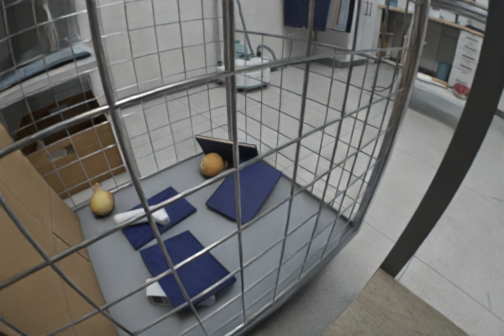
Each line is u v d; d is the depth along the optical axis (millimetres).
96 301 391
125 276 482
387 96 319
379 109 1566
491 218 745
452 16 1995
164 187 721
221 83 1891
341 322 344
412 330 312
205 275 457
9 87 469
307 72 182
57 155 792
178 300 399
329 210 644
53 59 516
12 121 778
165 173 774
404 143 1209
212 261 492
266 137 1235
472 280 554
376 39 2520
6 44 807
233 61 135
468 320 455
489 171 1004
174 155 1115
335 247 537
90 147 683
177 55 1651
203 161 723
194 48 1706
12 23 803
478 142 218
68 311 280
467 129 225
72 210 590
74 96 939
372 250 697
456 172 255
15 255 237
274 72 2192
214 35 1751
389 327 325
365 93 1815
